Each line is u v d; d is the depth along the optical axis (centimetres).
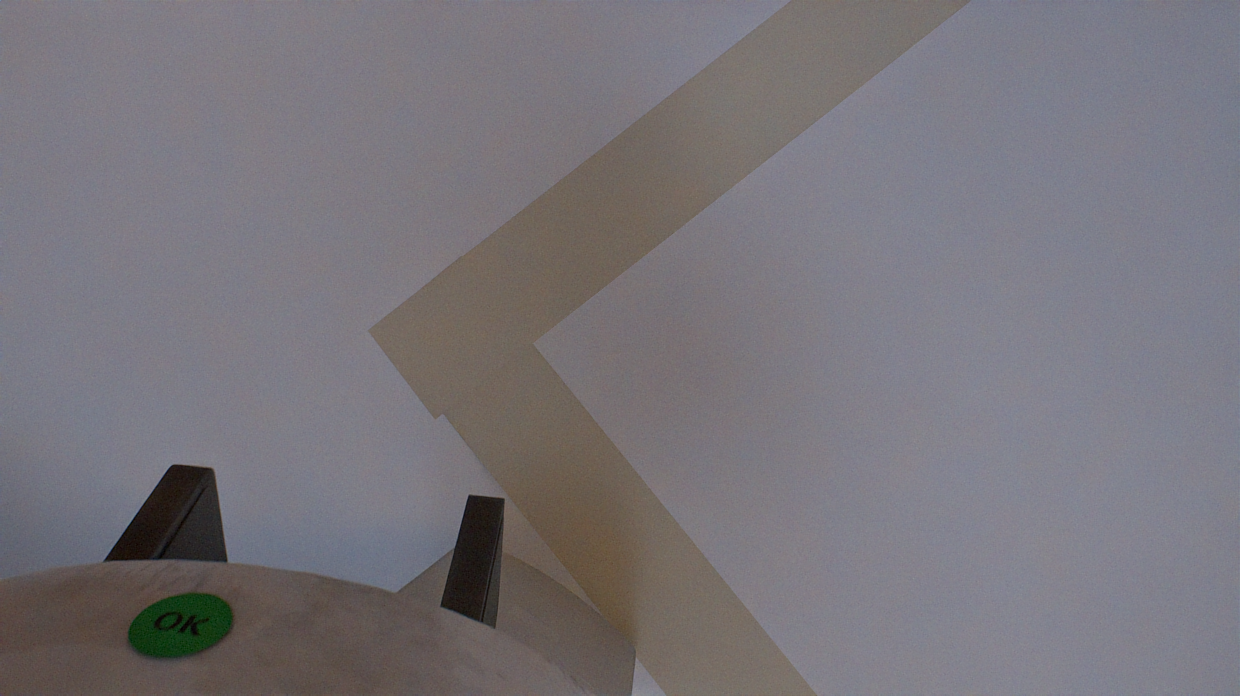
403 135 32.2
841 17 31.9
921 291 31.2
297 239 32.1
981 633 30.4
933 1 31.9
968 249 31.3
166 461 31.7
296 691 6.2
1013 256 31.2
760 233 31.6
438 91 32.3
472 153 32.1
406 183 32.1
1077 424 30.8
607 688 24.5
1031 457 30.7
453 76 32.3
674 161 31.8
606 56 32.2
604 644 27.7
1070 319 31.0
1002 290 31.1
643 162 31.8
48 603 6.7
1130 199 31.2
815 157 31.7
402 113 32.3
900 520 30.7
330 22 32.6
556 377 31.4
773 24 32.0
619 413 31.3
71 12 33.0
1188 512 30.4
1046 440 30.8
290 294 32.0
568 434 31.3
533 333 31.6
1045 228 31.2
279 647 6.5
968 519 30.7
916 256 31.3
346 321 31.9
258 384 31.8
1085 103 31.5
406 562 31.2
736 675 30.6
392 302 31.8
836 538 30.8
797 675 30.5
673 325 31.5
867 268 31.4
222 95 32.6
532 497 31.2
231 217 32.2
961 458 30.8
